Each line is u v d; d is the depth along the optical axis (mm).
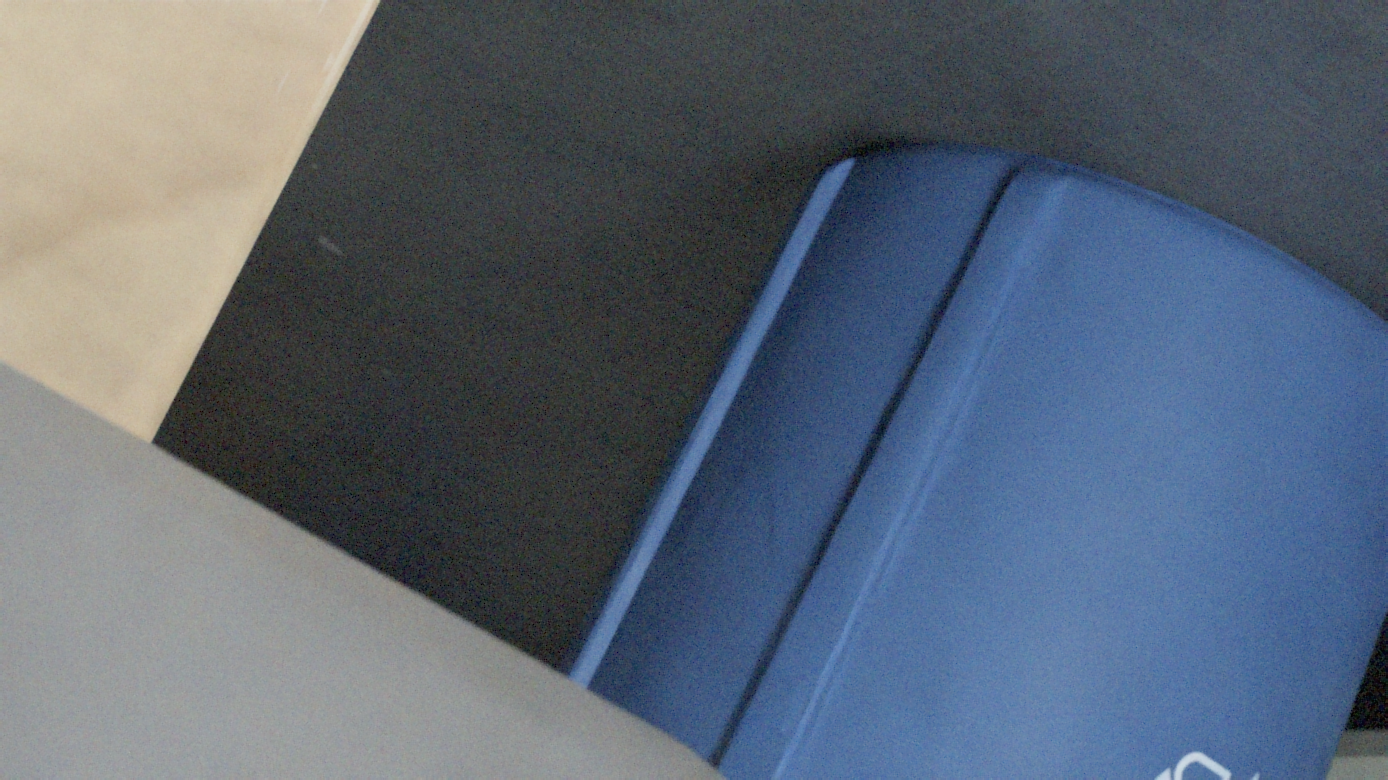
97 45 173
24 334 170
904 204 2098
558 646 4829
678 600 2040
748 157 2331
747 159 2336
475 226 2828
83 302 171
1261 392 2009
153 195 173
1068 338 2001
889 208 2107
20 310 170
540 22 2254
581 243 2732
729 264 2601
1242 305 2014
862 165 2167
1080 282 2013
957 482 1977
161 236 173
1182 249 2017
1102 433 1980
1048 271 2020
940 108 2074
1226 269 2017
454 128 2581
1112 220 2026
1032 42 1908
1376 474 2066
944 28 1947
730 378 2137
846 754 1923
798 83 2144
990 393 1996
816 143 2239
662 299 2785
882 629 1949
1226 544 1987
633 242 2661
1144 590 1962
